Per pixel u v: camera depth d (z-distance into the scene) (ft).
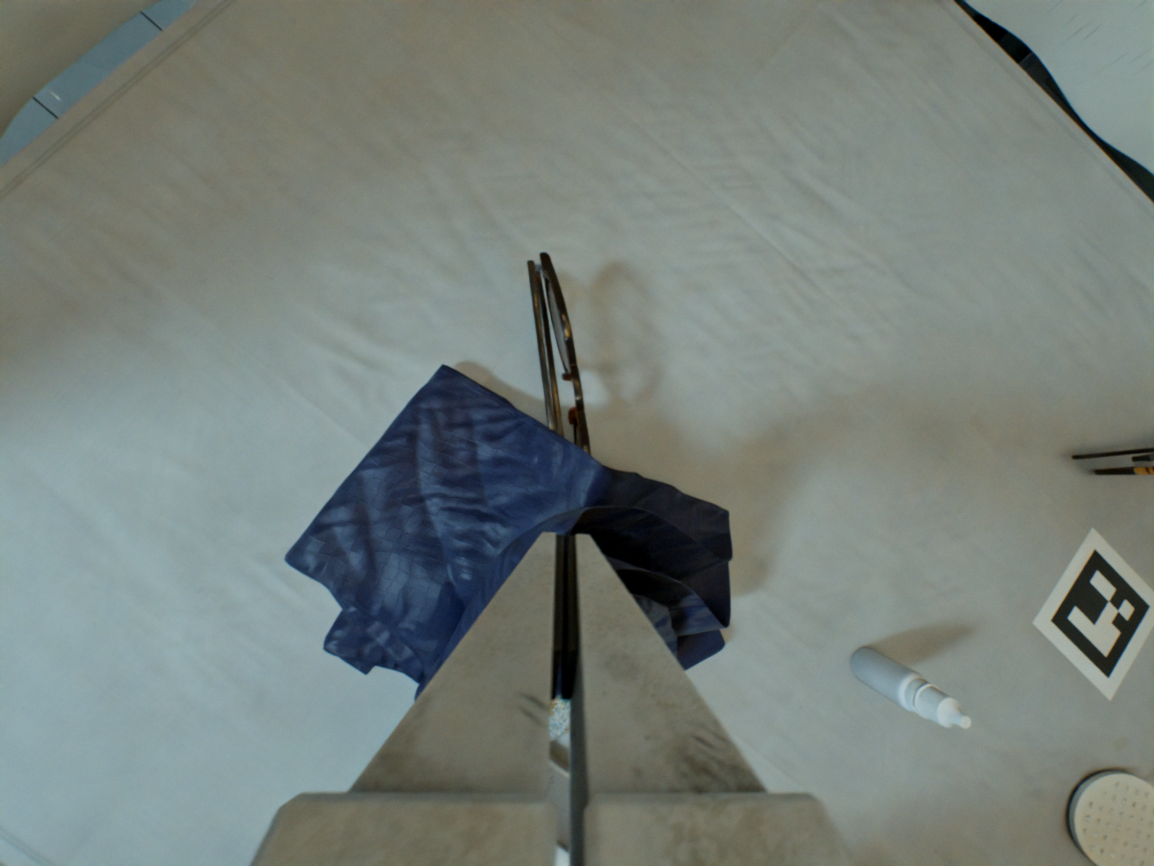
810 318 0.901
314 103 0.783
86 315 0.706
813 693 0.846
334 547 0.688
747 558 0.845
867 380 0.911
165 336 0.721
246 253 0.749
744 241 0.891
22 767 0.650
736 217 0.892
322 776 0.711
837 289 0.915
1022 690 0.916
